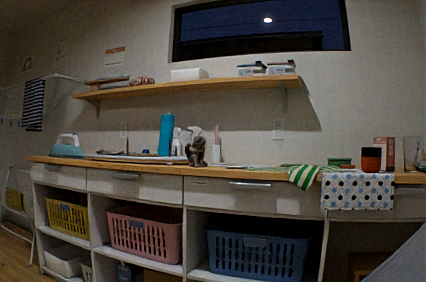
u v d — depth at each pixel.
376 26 1.426
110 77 1.985
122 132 2.093
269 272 1.237
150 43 2.029
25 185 2.656
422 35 1.306
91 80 2.043
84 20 2.344
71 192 2.057
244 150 1.741
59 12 2.524
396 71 1.387
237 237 1.218
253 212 1.139
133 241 1.448
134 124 2.061
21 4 2.206
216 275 1.253
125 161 1.397
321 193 0.992
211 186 1.194
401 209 0.894
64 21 2.472
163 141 1.572
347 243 1.482
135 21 2.096
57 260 1.653
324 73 1.560
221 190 1.176
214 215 1.548
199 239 1.379
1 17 2.372
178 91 1.867
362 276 1.429
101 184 1.432
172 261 1.355
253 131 1.722
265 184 1.081
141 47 2.060
